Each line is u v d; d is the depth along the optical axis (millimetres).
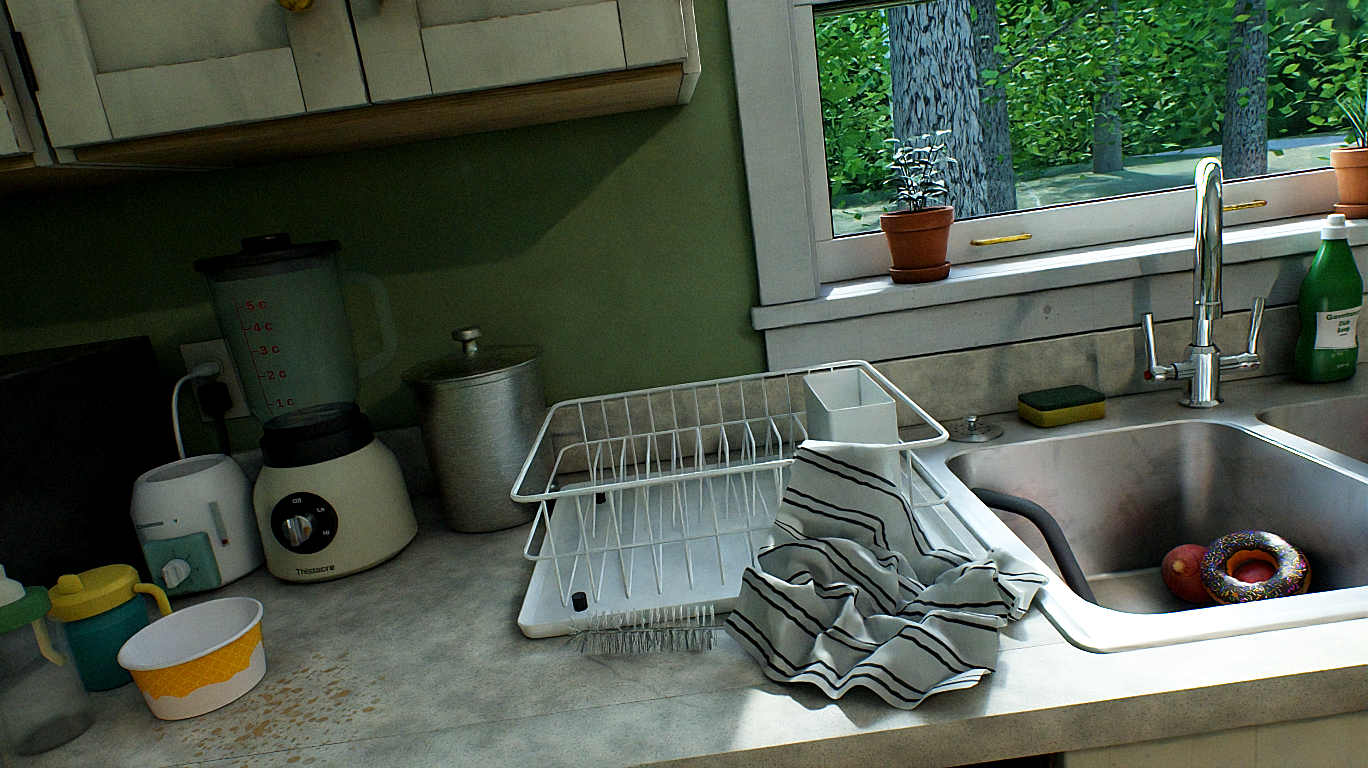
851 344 1147
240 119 754
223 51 747
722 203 1111
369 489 933
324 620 841
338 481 914
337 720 667
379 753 618
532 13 740
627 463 1178
